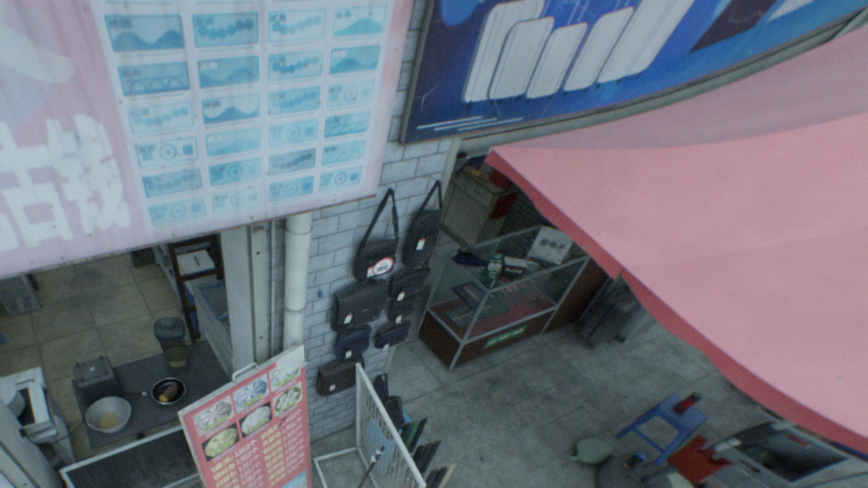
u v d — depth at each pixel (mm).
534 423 4016
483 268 3714
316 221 2097
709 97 2348
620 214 1718
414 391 4141
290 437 2803
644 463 3594
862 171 1629
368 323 2882
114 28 966
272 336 2492
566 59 2084
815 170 1654
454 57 1799
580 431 4000
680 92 2802
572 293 4379
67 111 1024
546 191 1810
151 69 1043
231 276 2414
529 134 2417
